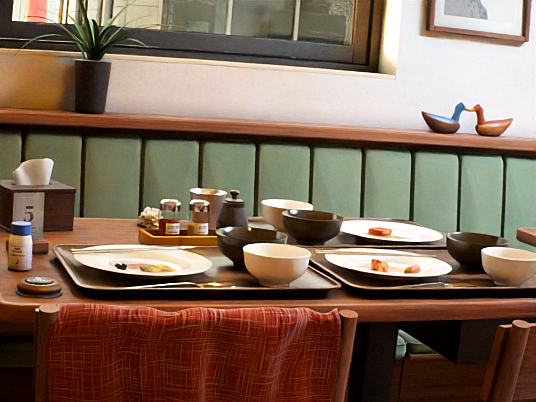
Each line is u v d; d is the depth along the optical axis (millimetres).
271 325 1196
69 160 2453
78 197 2467
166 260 1707
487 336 1668
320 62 2876
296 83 2736
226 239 1703
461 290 1648
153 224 2040
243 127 2575
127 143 2507
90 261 1606
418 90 2854
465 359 1662
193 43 2766
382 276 1723
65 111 2503
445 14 2834
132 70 2590
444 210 2788
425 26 2829
